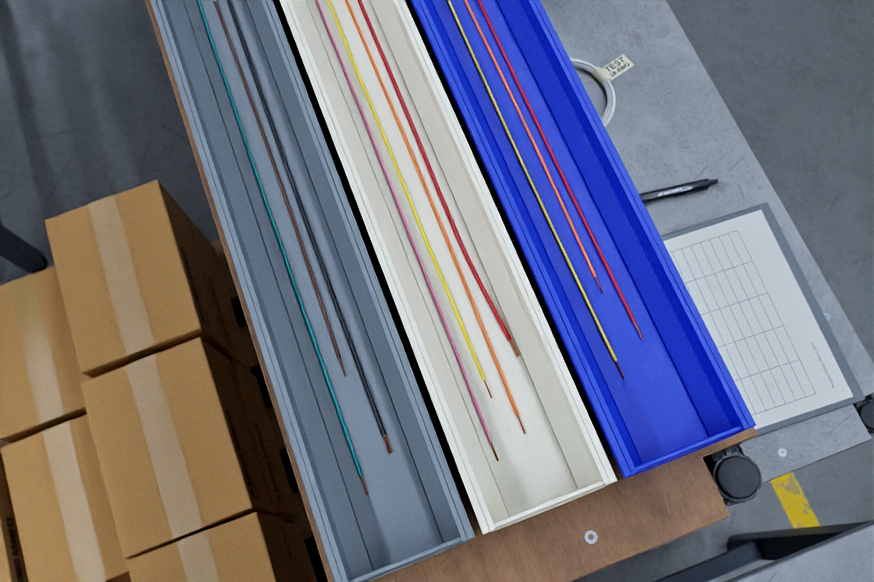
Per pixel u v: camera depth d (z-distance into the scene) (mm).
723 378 513
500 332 563
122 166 1955
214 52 646
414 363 564
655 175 913
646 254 561
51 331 1530
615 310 564
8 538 1430
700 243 881
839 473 1643
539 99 619
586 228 582
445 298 573
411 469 538
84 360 1336
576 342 526
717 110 934
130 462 1279
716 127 927
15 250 1764
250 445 1392
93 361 1335
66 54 2065
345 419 551
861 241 1793
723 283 866
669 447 533
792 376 831
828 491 1634
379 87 630
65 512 1423
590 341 558
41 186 1951
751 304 857
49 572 1393
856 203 1821
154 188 1428
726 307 858
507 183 592
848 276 1770
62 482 1440
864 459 1649
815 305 854
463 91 588
